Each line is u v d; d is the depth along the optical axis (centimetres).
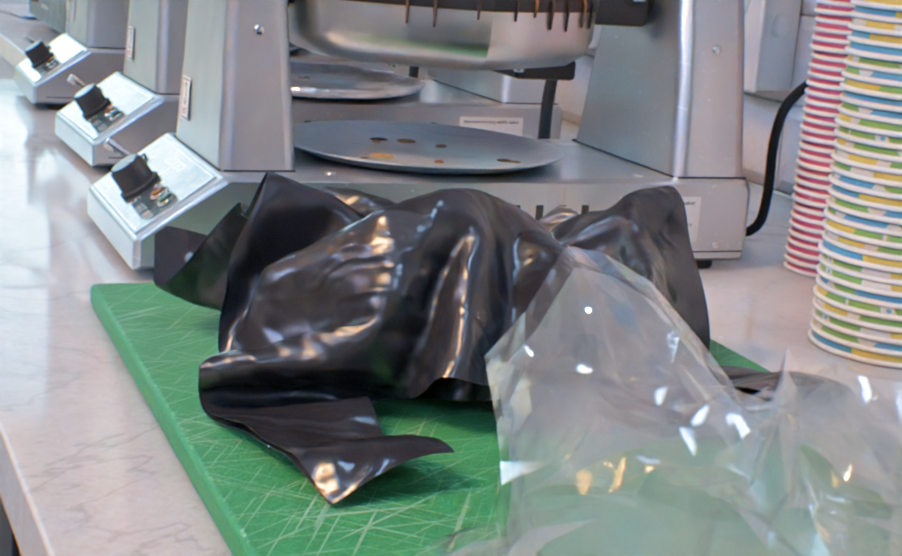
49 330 79.8
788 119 137.8
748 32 135.9
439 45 93.7
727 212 104.3
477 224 65.0
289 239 69.7
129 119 123.2
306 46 98.0
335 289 64.8
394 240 64.2
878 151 83.3
